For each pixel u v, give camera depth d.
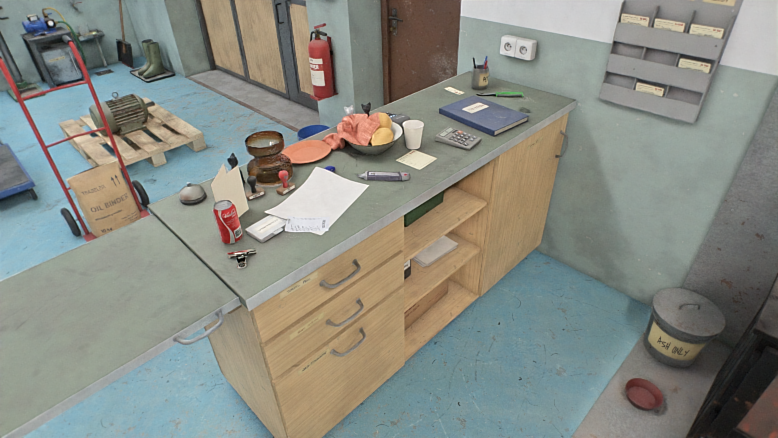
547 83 2.209
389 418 1.887
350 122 1.754
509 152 1.871
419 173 1.612
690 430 1.636
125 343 1.055
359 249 1.417
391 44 3.270
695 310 1.951
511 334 2.217
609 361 2.074
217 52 5.404
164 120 4.053
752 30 1.572
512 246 2.313
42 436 1.857
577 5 1.954
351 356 1.639
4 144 3.720
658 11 1.747
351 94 3.321
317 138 1.858
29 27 4.964
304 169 1.659
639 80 1.904
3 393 0.954
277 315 1.272
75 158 3.834
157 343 1.053
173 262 1.281
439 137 1.785
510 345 2.165
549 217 2.543
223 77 5.362
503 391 1.971
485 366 2.075
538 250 2.702
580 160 2.260
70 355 1.031
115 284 1.216
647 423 1.827
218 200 1.331
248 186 1.576
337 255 1.323
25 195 3.381
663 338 1.978
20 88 5.144
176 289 1.194
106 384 0.993
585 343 2.159
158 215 1.452
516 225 2.239
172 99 4.849
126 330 1.086
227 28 4.987
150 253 1.316
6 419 0.906
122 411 1.942
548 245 2.633
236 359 1.621
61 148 3.996
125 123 3.837
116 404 1.970
